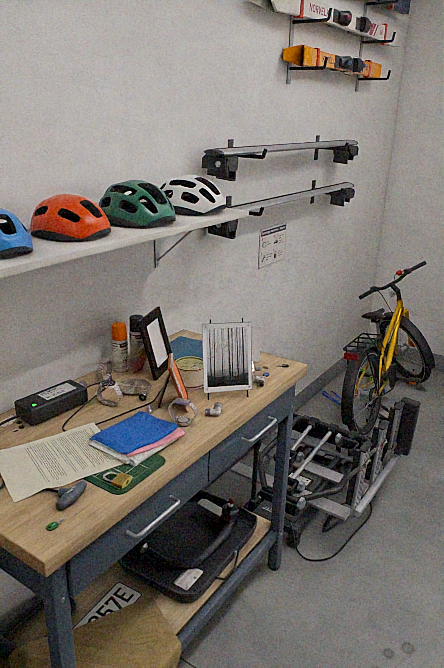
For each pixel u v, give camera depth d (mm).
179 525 2193
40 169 1527
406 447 2647
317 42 2621
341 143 2808
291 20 2382
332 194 2879
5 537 1143
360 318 4076
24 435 1492
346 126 3105
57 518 1195
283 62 2417
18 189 1484
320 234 3152
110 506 1236
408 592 2173
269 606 2094
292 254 2919
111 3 1594
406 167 3787
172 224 1653
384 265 4073
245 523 2212
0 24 1340
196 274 2247
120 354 1841
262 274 2701
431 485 2805
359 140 3302
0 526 1168
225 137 2195
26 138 1469
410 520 2559
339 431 2826
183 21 1852
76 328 1773
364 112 3267
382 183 3800
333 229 3288
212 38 1993
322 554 2348
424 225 3831
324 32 2654
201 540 2120
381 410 3501
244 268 2547
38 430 1516
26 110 1450
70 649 1252
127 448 1397
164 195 1616
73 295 1731
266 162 2492
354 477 2252
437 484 2814
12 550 1141
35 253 1289
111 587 1907
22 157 1472
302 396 3493
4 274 1171
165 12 1776
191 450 1446
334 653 1919
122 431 1474
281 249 2794
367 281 4014
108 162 1723
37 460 1385
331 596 2145
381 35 2994
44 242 1395
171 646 1702
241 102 2229
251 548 2094
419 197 3796
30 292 1594
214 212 1864
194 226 1677
